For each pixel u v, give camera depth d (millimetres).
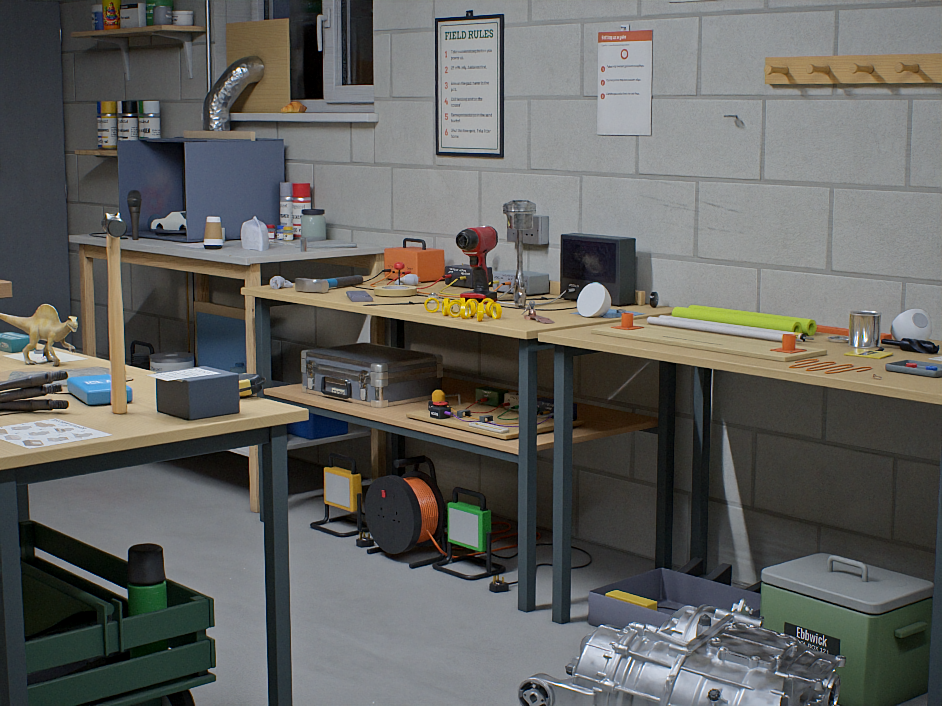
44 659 2833
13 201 6853
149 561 3027
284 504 2946
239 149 5548
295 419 2906
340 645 3854
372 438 5446
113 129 6496
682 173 4348
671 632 3312
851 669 3418
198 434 2766
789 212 4091
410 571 4473
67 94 6960
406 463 4560
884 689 3411
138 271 6650
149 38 6386
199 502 5252
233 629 3970
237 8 6082
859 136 3904
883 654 3391
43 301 7009
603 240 4435
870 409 3968
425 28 5097
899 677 3443
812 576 3554
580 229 4670
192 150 5419
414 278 4917
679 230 4381
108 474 5650
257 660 3746
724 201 4249
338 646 3847
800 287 4090
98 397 2948
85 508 5168
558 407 3933
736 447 4311
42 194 6943
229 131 5686
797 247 4084
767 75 4067
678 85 4324
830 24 3931
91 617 3289
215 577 4411
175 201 5939
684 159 4337
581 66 4595
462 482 5201
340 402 4696
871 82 3834
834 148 3964
